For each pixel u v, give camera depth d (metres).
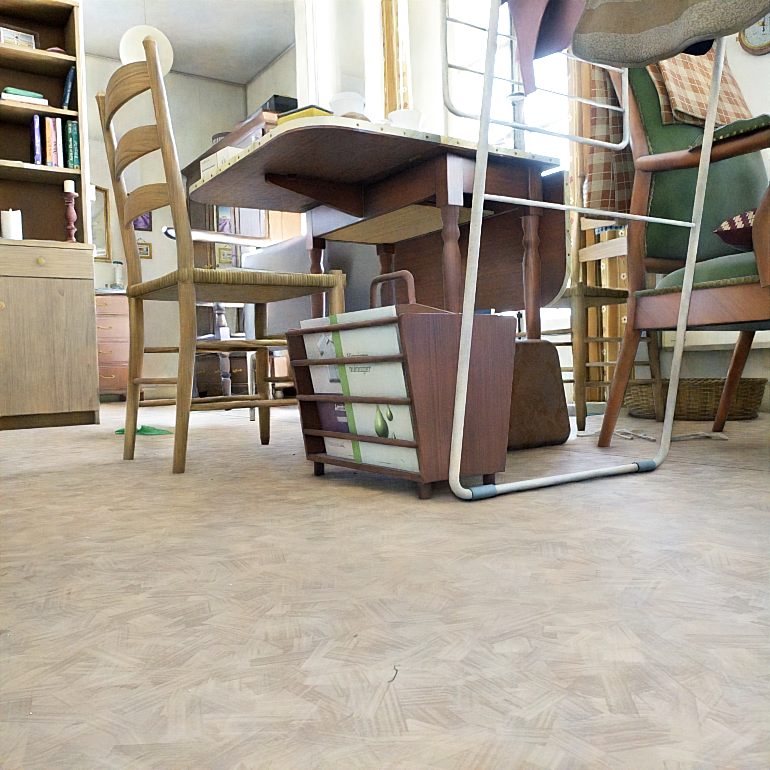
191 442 2.256
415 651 0.550
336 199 1.973
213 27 5.447
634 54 0.869
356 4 4.378
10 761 0.410
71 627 0.627
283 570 0.783
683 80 1.717
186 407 1.570
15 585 0.759
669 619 0.600
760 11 0.742
